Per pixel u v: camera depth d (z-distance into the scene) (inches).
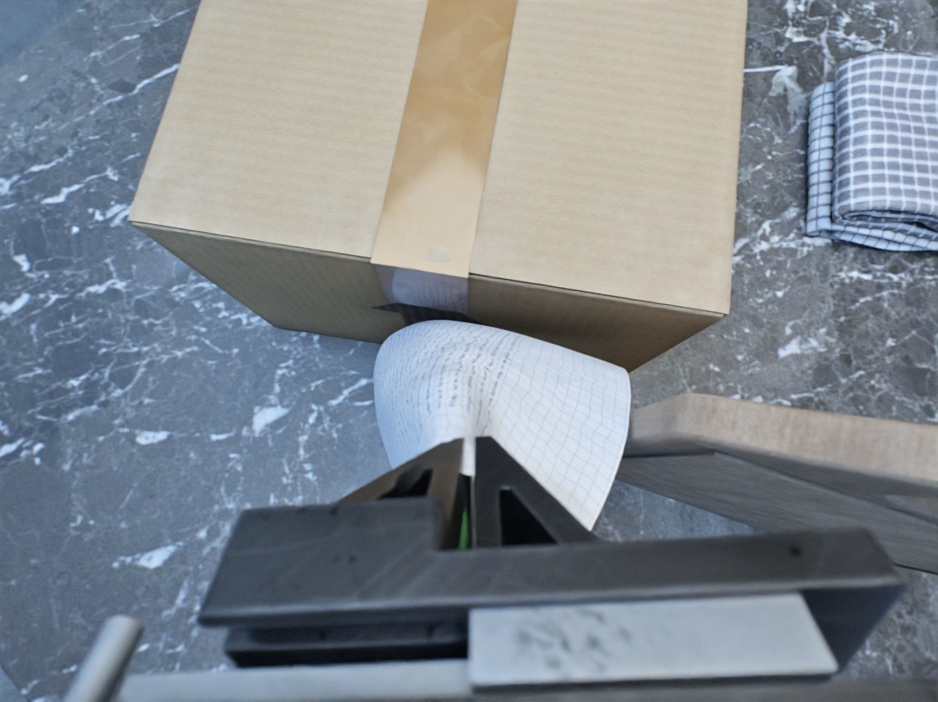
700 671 2.25
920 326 17.64
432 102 10.67
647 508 16.39
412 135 10.50
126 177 19.16
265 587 2.68
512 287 10.06
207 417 17.15
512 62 10.92
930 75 16.56
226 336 17.76
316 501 16.52
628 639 2.38
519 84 10.80
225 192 10.31
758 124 19.44
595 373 8.85
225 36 11.14
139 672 15.46
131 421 17.14
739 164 19.07
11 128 19.66
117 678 2.67
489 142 10.45
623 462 10.68
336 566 2.73
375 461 16.78
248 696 2.57
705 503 13.70
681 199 10.18
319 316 14.95
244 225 10.15
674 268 9.86
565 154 10.41
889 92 16.66
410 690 2.51
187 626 15.73
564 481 6.64
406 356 9.47
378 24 11.15
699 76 10.81
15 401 17.32
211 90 10.84
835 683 2.08
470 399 5.77
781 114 19.52
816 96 18.58
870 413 17.00
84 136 19.56
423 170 10.32
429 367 7.03
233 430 17.04
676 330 10.88
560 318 11.36
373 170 10.37
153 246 18.53
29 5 64.76
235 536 2.95
